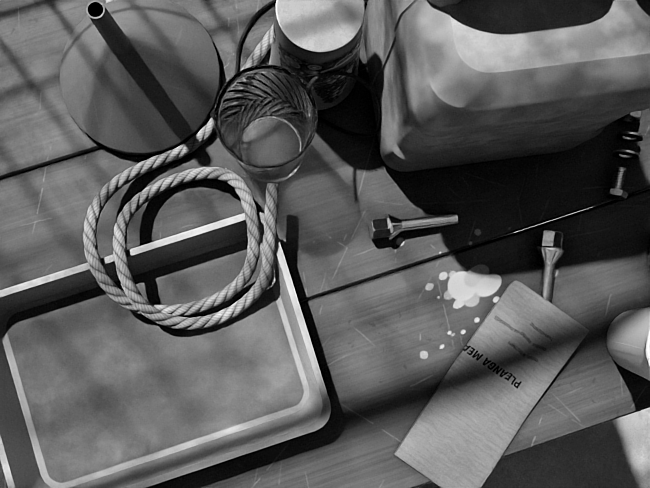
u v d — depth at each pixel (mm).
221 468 581
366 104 607
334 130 604
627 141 612
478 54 399
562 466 1384
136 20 545
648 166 611
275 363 585
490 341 587
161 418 579
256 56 595
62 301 583
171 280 587
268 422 577
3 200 591
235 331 586
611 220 606
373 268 597
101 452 575
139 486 540
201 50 578
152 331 584
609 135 612
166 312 570
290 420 567
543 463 1383
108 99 549
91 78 546
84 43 555
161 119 566
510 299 584
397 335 594
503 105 411
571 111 431
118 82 535
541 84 405
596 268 603
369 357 592
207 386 582
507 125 448
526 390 587
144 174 597
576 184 608
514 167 607
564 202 606
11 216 591
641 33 402
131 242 592
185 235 554
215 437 577
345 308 594
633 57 403
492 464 585
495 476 1378
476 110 412
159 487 579
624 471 1387
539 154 591
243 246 591
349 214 600
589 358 597
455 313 597
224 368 583
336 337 592
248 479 582
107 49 520
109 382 580
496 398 588
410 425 589
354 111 606
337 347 591
